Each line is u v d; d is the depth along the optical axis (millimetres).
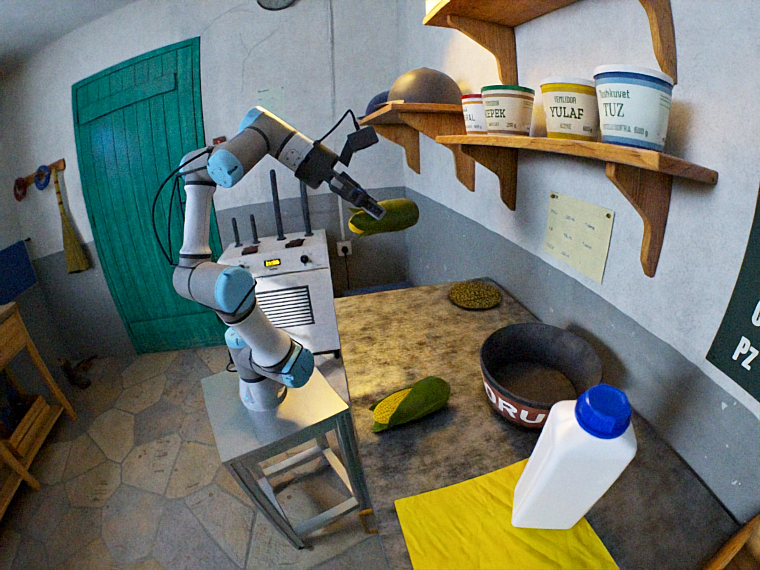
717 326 287
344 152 508
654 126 252
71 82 978
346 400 1592
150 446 1179
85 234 1427
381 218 531
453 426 486
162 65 1183
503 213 880
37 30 581
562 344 566
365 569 786
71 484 808
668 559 189
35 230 1253
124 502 847
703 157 271
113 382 1574
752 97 161
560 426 247
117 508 805
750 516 161
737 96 182
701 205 295
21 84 786
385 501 366
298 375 615
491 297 858
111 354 1813
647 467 332
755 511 156
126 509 819
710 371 296
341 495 1080
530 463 311
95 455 1023
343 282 2049
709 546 172
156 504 895
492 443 445
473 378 589
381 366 638
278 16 1252
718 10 144
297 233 1798
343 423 743
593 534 267
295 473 1171
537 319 784
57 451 944
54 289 1466
